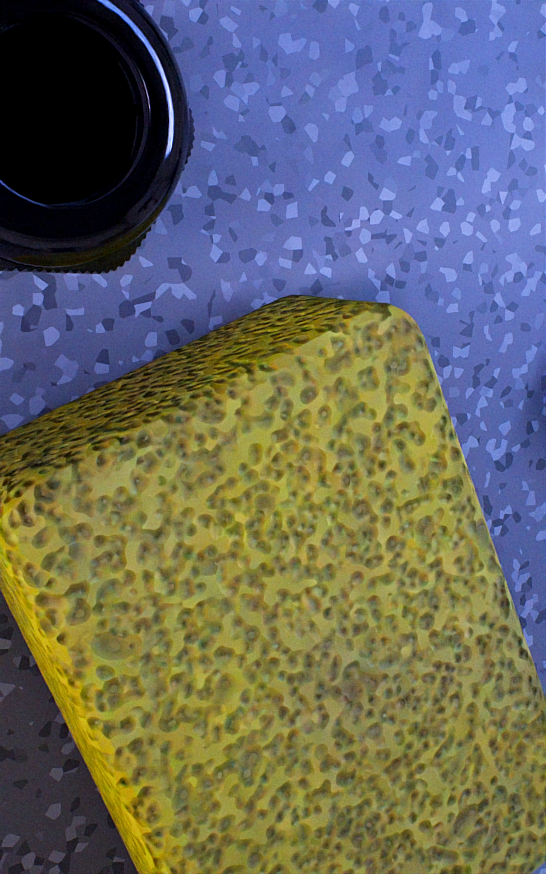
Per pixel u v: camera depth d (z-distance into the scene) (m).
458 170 0.197
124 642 0.142
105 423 0.148
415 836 0.168
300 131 0.181
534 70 0.201
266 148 0.179
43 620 0.138
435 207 0.195
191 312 0.177
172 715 0.147
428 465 0.160
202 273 0.177
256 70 0.176
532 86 0.201
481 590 0.168
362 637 0.159
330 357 0.151
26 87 0.148
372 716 0.162
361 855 0.164
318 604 0.155
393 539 0.159
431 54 0.191
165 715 0.146
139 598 0.142
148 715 0.145
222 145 0.175
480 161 0.198
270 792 0.155
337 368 0.151
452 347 0.201
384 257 0.192
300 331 0.155
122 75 0.119
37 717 0.174
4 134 0.160
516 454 0.211
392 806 0.165
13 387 0.165
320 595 0.155
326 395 0.151
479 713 0.171
